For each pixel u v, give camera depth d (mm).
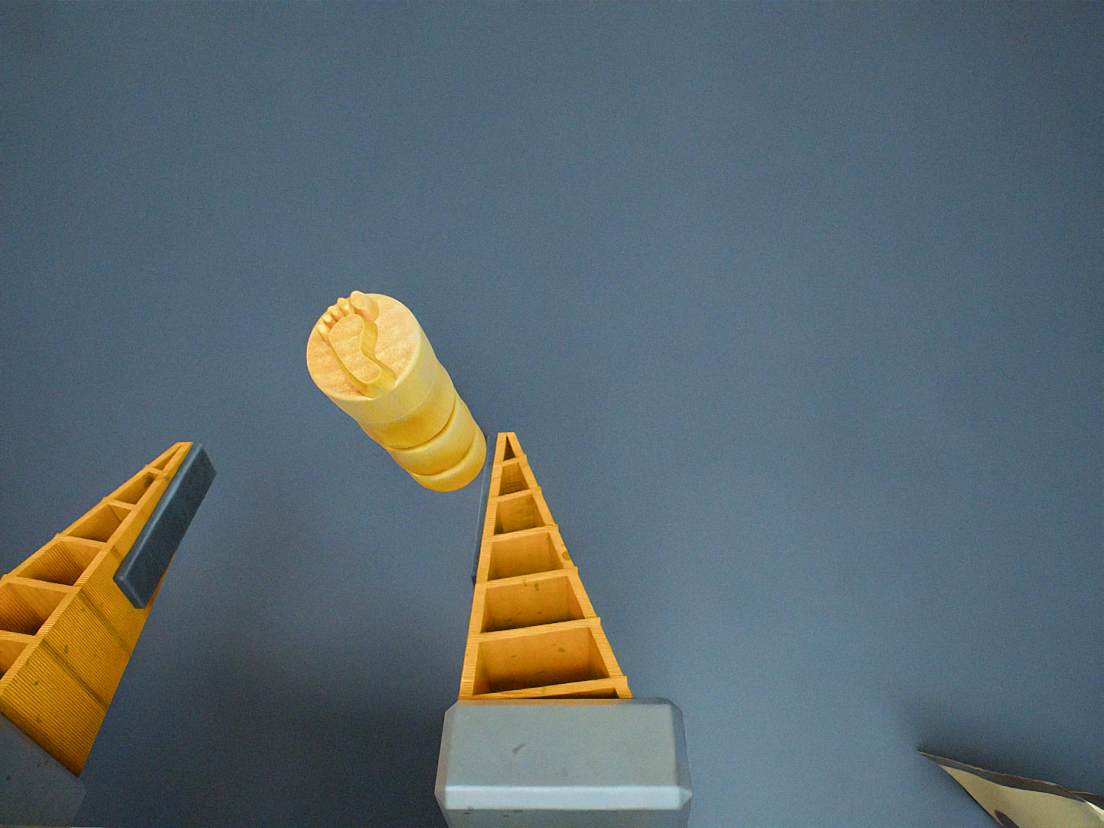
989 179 228
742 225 232
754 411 206
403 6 293
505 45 277
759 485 198
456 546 201
